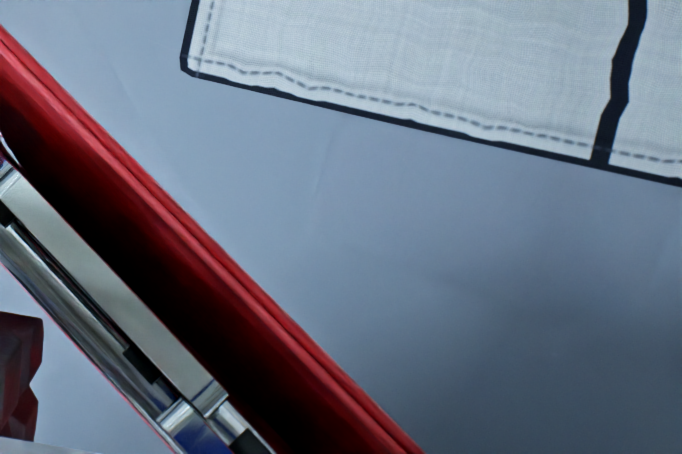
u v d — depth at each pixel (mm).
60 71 330
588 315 296
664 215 290
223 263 119
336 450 141
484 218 301
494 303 302
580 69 291
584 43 291
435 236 305
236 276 118
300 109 312
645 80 287
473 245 303
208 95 319
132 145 326
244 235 319
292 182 314
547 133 294
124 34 324
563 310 298
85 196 157
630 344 294
